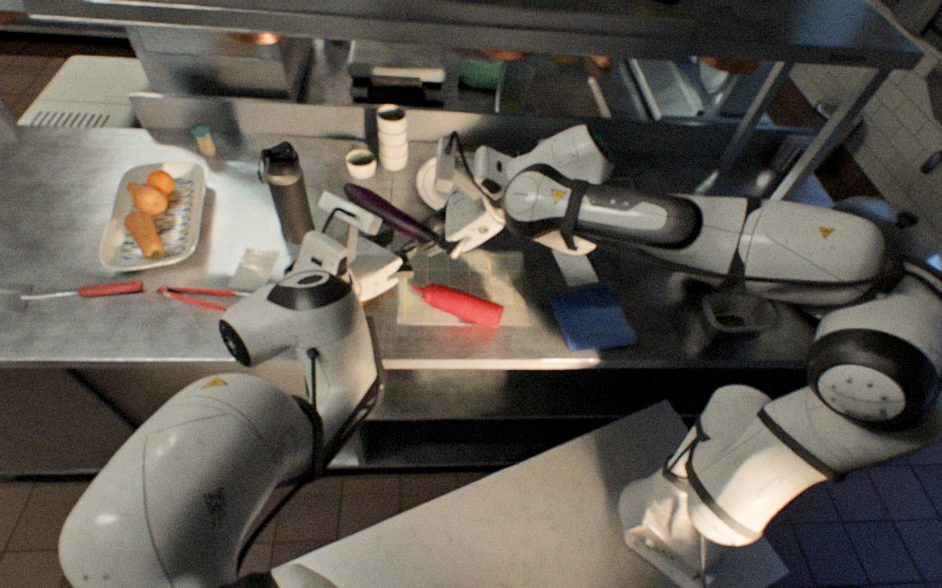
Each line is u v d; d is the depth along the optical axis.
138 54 1.341
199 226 1.167
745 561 1.018
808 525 1.826
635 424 1.176
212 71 1.388
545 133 1.500
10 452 1.426
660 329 1.165
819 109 2.872
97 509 0.304
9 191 1.235
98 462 1.520
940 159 2.305
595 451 1.128
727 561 1.015
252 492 0.367
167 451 0.338
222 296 1.110
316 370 0.615
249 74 1.400
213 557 0.330
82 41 3.247
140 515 0.304
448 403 1.424
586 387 1.494
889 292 0.509
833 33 0.978
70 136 1.373
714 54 0.941
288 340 0.603
